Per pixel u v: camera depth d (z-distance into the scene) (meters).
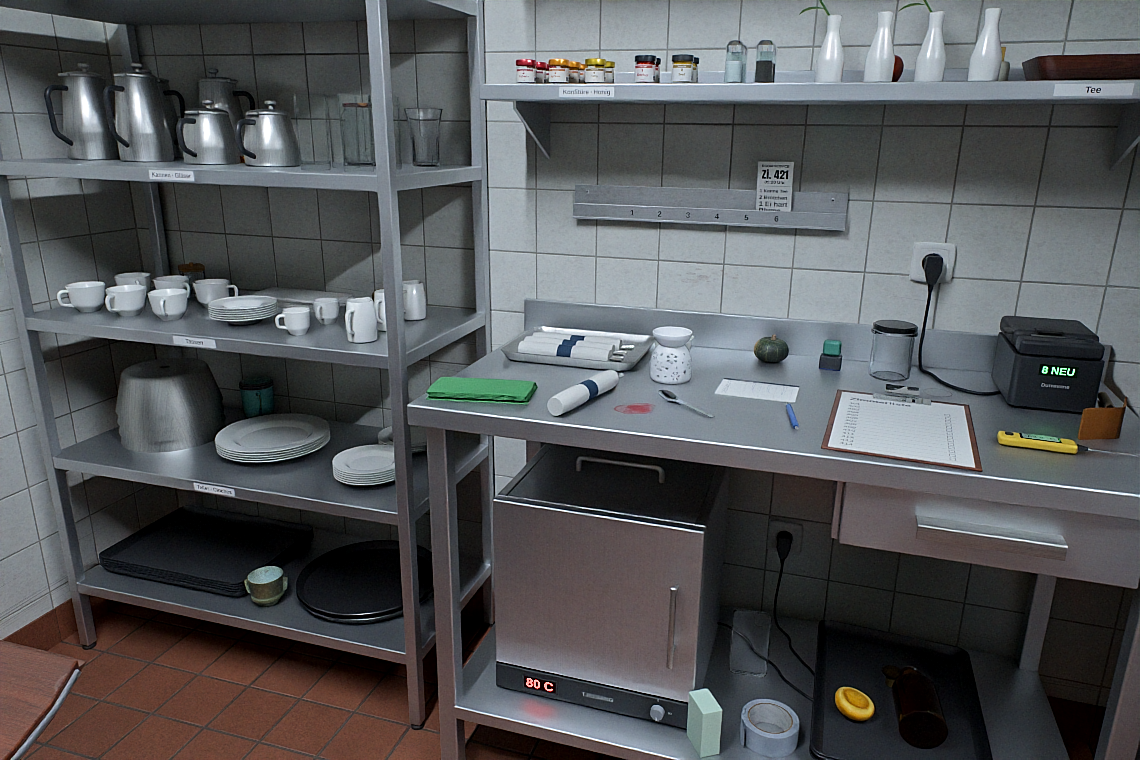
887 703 1.655
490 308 2.022
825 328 1.767
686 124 1.756
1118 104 1.515
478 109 1.848
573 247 1.911
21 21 1.919
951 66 1.577
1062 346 1.422
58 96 2.024
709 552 1.582
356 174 1.526
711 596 1.704
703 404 1.474
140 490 2.392
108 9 1.791
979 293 1.676
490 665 1.789
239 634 2.219
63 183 2.059
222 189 2.161
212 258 2.234
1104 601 1.775
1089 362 1.414
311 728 1.879
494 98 1.605
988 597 1.849
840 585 1.949
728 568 2.026
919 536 1.231
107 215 2.190
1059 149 1.563
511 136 1.881
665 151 1.785
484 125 1.874
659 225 1.836
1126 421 1.417
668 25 1.711
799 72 1.643
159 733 1.861
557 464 1.754
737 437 1.319
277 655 2.133
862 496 1.274
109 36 2.131
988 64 1.369
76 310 1.958
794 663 1.809
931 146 1.626
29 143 1.965
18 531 2.039
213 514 2.379
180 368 2.072
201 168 1.633
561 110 1.829
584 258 1.911
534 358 1.701
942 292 1.696
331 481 1.870
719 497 1.659
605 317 1.913
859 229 1.710
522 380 1.600
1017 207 1.611
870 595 1.934
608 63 1.612
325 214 2.088
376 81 1.457
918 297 1.713
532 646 1.659
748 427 1.364
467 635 2.224
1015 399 1.467
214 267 2.241
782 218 1.725
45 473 2.092
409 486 1.700
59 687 0.872
